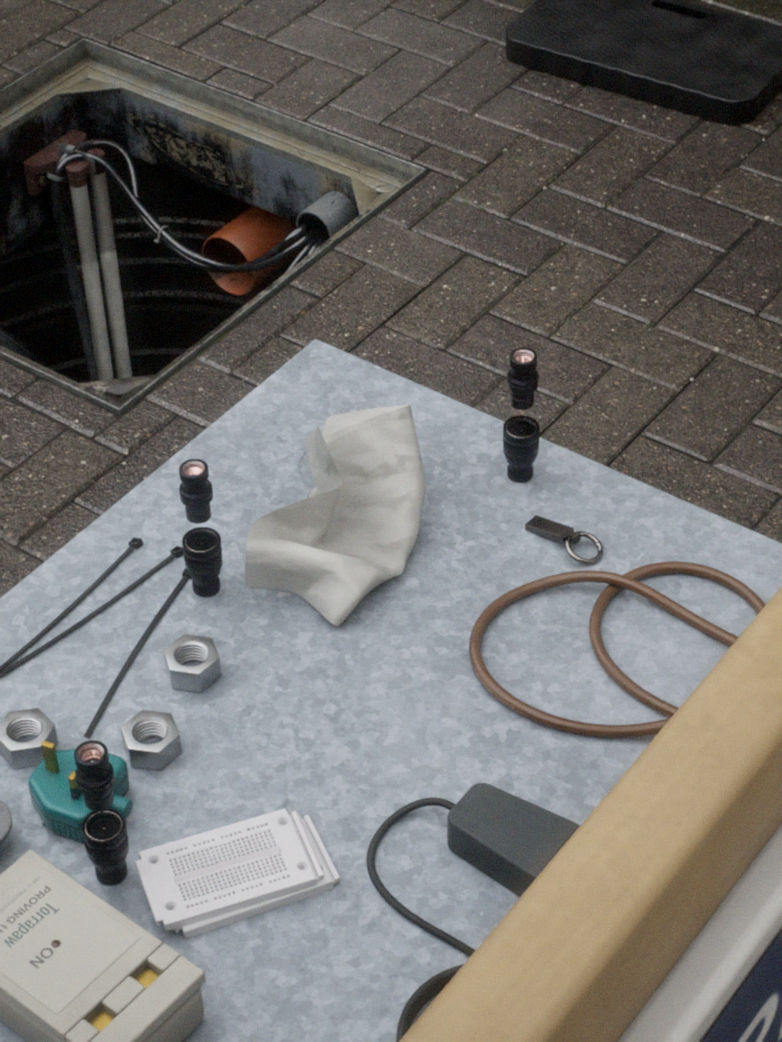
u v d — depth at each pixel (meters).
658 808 0.229
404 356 2.769
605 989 0.219
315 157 3.189
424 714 1.222
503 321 2.822
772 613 0.251
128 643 1.270
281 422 1.421
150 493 1.370
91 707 1.232
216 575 1.287
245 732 1.214
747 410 2.672
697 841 0.227
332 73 3.305
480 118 3.206
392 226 2.992
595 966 0.215
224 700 1.233
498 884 1.130
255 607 1.290
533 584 1.288
